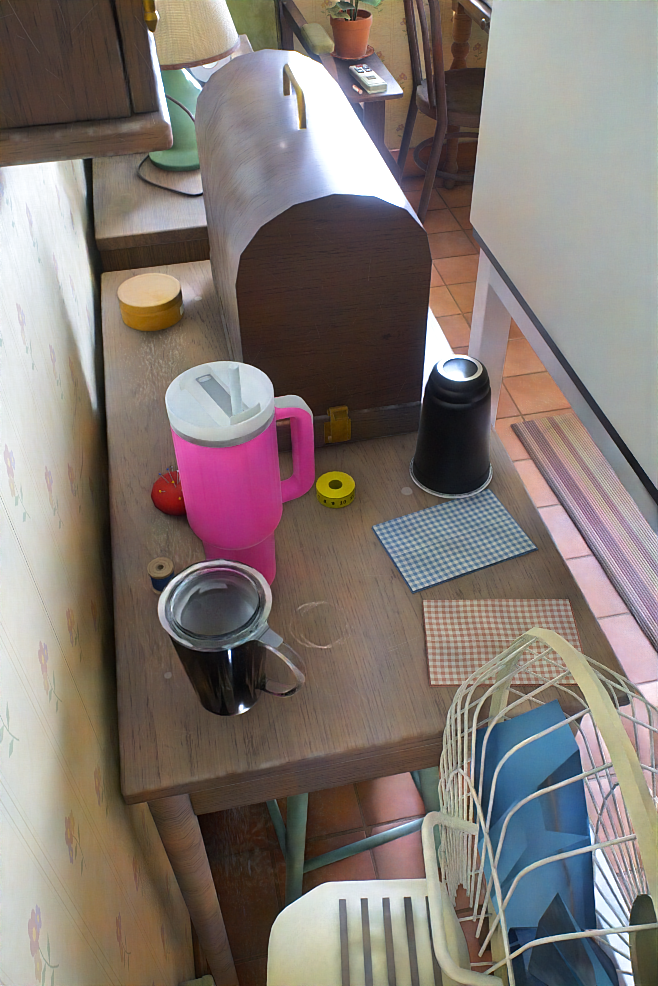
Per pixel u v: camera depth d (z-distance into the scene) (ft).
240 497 2.512
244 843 4.826
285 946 1.556
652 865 1.142
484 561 2.976
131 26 1.843
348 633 2.783
